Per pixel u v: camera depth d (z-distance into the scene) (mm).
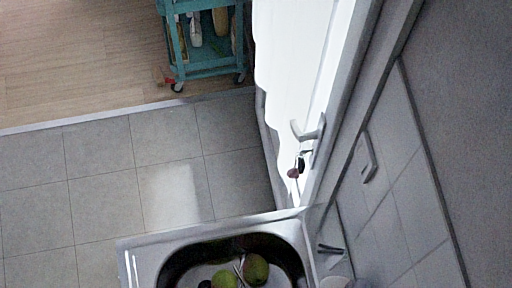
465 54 583
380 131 876
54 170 2273
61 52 2422
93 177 2263
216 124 2321
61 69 2399
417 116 732
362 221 1076
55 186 2254
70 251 2180
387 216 918
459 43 591
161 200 2233
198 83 2374
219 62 2225
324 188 1333
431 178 713
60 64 2406
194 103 2349
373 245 1031
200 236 1251
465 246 665
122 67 2399
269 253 1370
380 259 1003
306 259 1234
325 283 1211
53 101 2358
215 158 2280
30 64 2408
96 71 2395
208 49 2273
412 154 761
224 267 1385
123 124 2326
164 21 2311
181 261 1317
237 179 2254
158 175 2262
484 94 560
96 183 2256
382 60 785
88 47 2427
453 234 688
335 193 1259
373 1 740
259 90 2106
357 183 1063
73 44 2432
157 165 2274
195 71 2390
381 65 793
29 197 2242
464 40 580
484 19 535
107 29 2451
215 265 1384
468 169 622
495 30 520
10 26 2460
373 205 985
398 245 889
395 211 873
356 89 937
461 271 676
